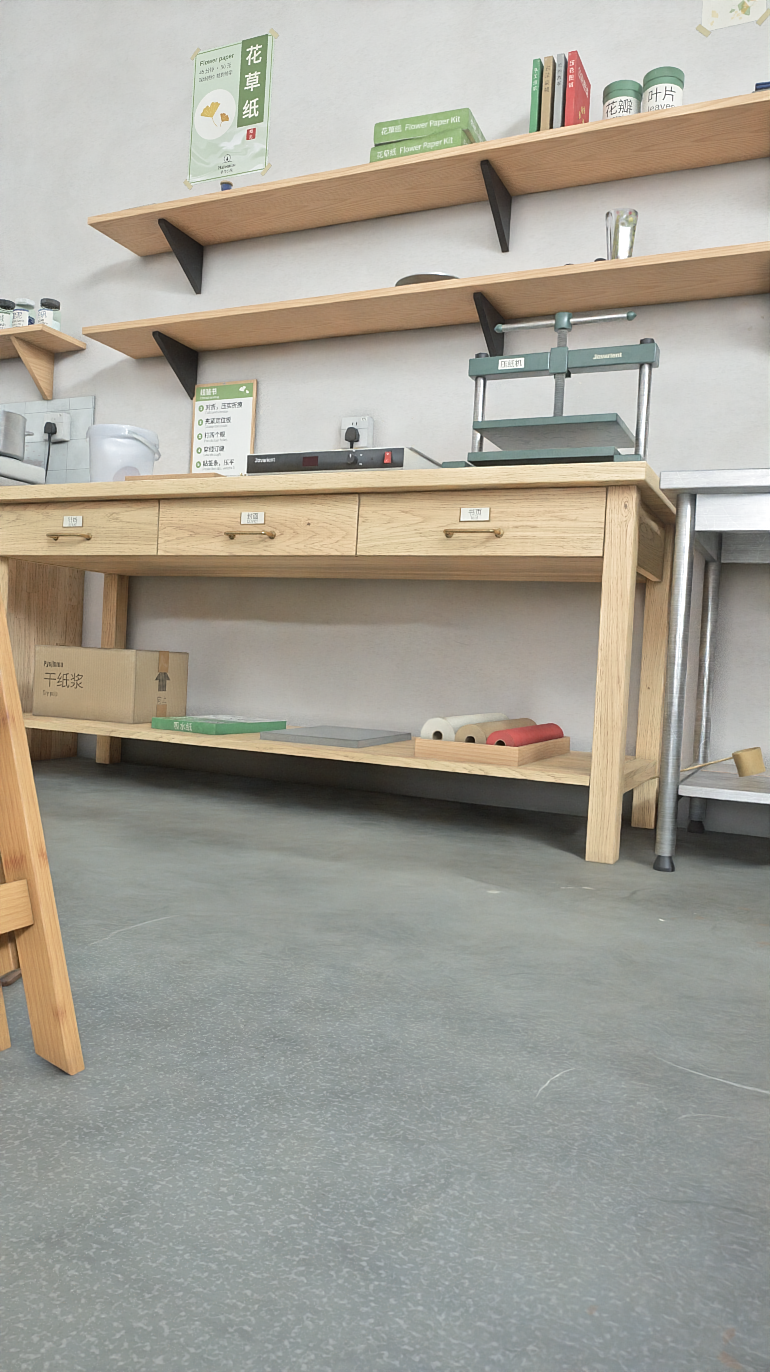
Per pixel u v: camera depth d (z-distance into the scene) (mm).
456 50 2606
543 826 2279
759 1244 631
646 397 2063
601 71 2440
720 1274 597
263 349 2872
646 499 1997
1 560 2583
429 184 2498
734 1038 995
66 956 1145
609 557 1867
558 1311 555
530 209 2522
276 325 2689
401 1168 706
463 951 1252
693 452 2353
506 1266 595
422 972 1158
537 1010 1049
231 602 2926
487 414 2576
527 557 1960
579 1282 583
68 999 844
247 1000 1033
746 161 2295
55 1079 819
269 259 2862
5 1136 719
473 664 2598
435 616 2644
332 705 2781
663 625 2309
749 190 2292
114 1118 757
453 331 2616
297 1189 670
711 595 2279
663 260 2139
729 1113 822
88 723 2498
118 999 1015
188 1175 680
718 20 2318
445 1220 642
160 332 2797
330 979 1115
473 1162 720
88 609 3163
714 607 2280
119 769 2913
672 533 2301
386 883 1612
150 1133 737
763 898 1644
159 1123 753
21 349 3089
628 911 1507
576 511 1896
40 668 2654
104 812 2149
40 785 2500
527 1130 774
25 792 853
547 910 1488
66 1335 513
